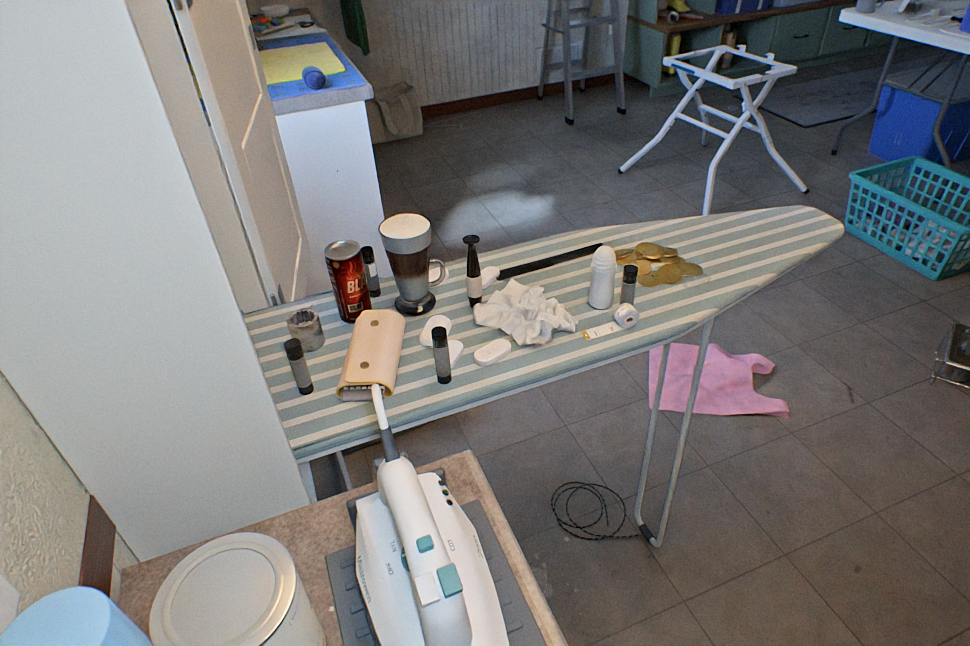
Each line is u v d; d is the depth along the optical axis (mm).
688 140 3622
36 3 402
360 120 1886
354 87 1826
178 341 577
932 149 3082
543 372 855
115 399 586
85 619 340
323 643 548
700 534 1619
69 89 435
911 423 1880
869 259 2577
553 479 1777
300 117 1815
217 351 599
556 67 4154
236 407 645
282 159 1259
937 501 1665
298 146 1860
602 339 902
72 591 353
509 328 920
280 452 704
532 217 2985
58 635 333
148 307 547
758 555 1566
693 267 1032
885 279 2463
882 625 1418
